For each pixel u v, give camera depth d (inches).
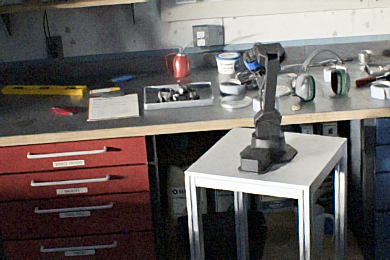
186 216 177.72
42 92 173.07
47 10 177.74
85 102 167.34
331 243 173.16
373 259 167.10
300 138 148.84
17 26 178.46
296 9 179.37
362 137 169.13
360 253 168.80
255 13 179.22
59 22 178.70
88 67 181.63
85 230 161.13
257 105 156.91
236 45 182.10
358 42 182.88
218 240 176.81
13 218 159.64
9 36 179.05
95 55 181.21
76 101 168.18
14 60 180.75
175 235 180.21
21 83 180.46
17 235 160.79
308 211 133.24
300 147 145.37
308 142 147.08
